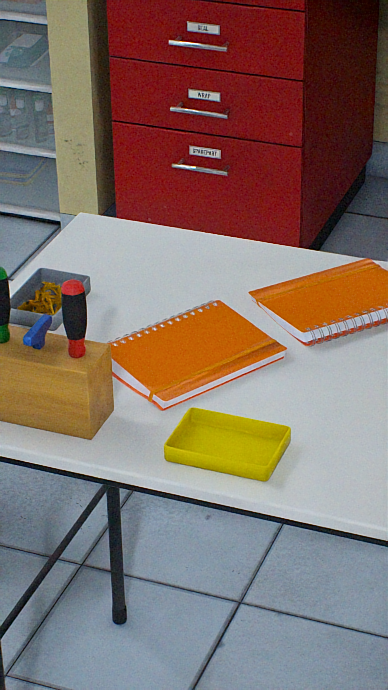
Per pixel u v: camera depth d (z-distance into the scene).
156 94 3.558
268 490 1.806
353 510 1.772
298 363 2.038
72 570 2.812
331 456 1.861
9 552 2.858
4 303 1.874
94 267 2.266
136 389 1.988
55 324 2.110
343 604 2.725
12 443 1.893
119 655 2.623
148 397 1.968
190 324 2.084
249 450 1.869
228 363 2.015
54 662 2.611
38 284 2.218
